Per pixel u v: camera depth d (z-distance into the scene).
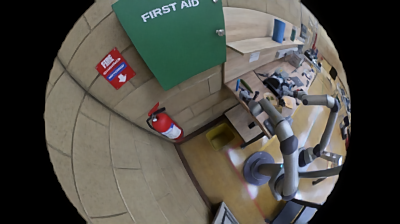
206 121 1.346
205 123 1.386
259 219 0.643
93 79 0.260
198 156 1.399
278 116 0.335
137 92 0.502
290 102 0.584
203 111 1.080
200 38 0.293
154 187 0.468
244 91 0.619
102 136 0.315
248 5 0.248
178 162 1.132
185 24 0.223
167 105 0.731
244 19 0.341
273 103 0.635
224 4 0.249
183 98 0.759
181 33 0.248
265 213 0.674
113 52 0.247
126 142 0.490
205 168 1.297
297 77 0.675
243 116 1.276
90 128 0.249
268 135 0.556
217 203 1.003
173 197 0.557
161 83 0.386
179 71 0.382
